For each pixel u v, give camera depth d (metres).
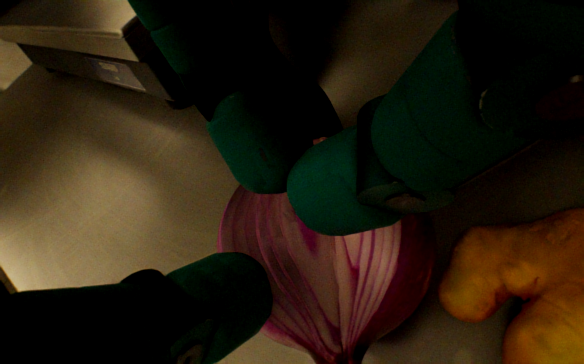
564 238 0.106
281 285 0.112
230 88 0.083
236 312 0.076
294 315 0.108
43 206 0.256
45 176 0.280
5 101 0.418
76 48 0.259
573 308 0.093
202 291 0.074
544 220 0.116
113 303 0.055
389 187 0.061
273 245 0.118
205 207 0.206
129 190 0.236
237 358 0.149
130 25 0.203
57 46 0.282
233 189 0.208
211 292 0.074
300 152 0.088
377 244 0.106
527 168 0.160
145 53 0.216
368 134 0.066
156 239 0.203
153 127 0.271
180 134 0.255
